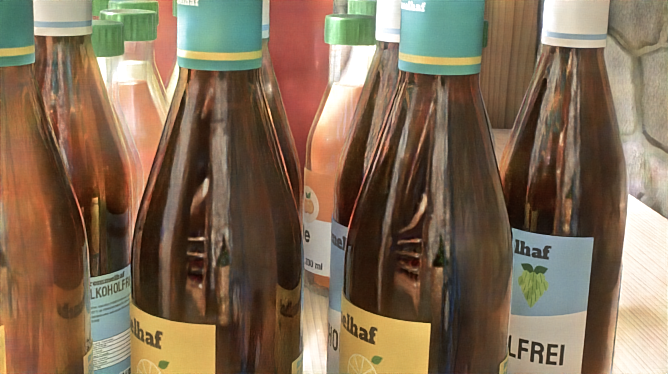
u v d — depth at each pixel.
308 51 0.863
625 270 0.717
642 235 0.804
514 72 1.222
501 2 1.201
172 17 0.844
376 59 0.795
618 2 1.065
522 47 1.216
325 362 0.547
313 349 0.563
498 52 1.215
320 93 0.873
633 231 0.815
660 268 0.724
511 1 1.202
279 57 0.861
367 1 0.778
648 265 0.730
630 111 1.032
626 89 1.043
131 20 0.594
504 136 1.189
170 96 0.784
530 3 1.205
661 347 0.581
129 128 0.605
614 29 1.076
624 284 0.687
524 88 1.228
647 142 0.990
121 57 0.780
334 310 0.469
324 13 0.858
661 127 0.958
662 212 0.954
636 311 0.637
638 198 1.010
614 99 1.075
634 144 1.021
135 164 0.550
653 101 0.976
